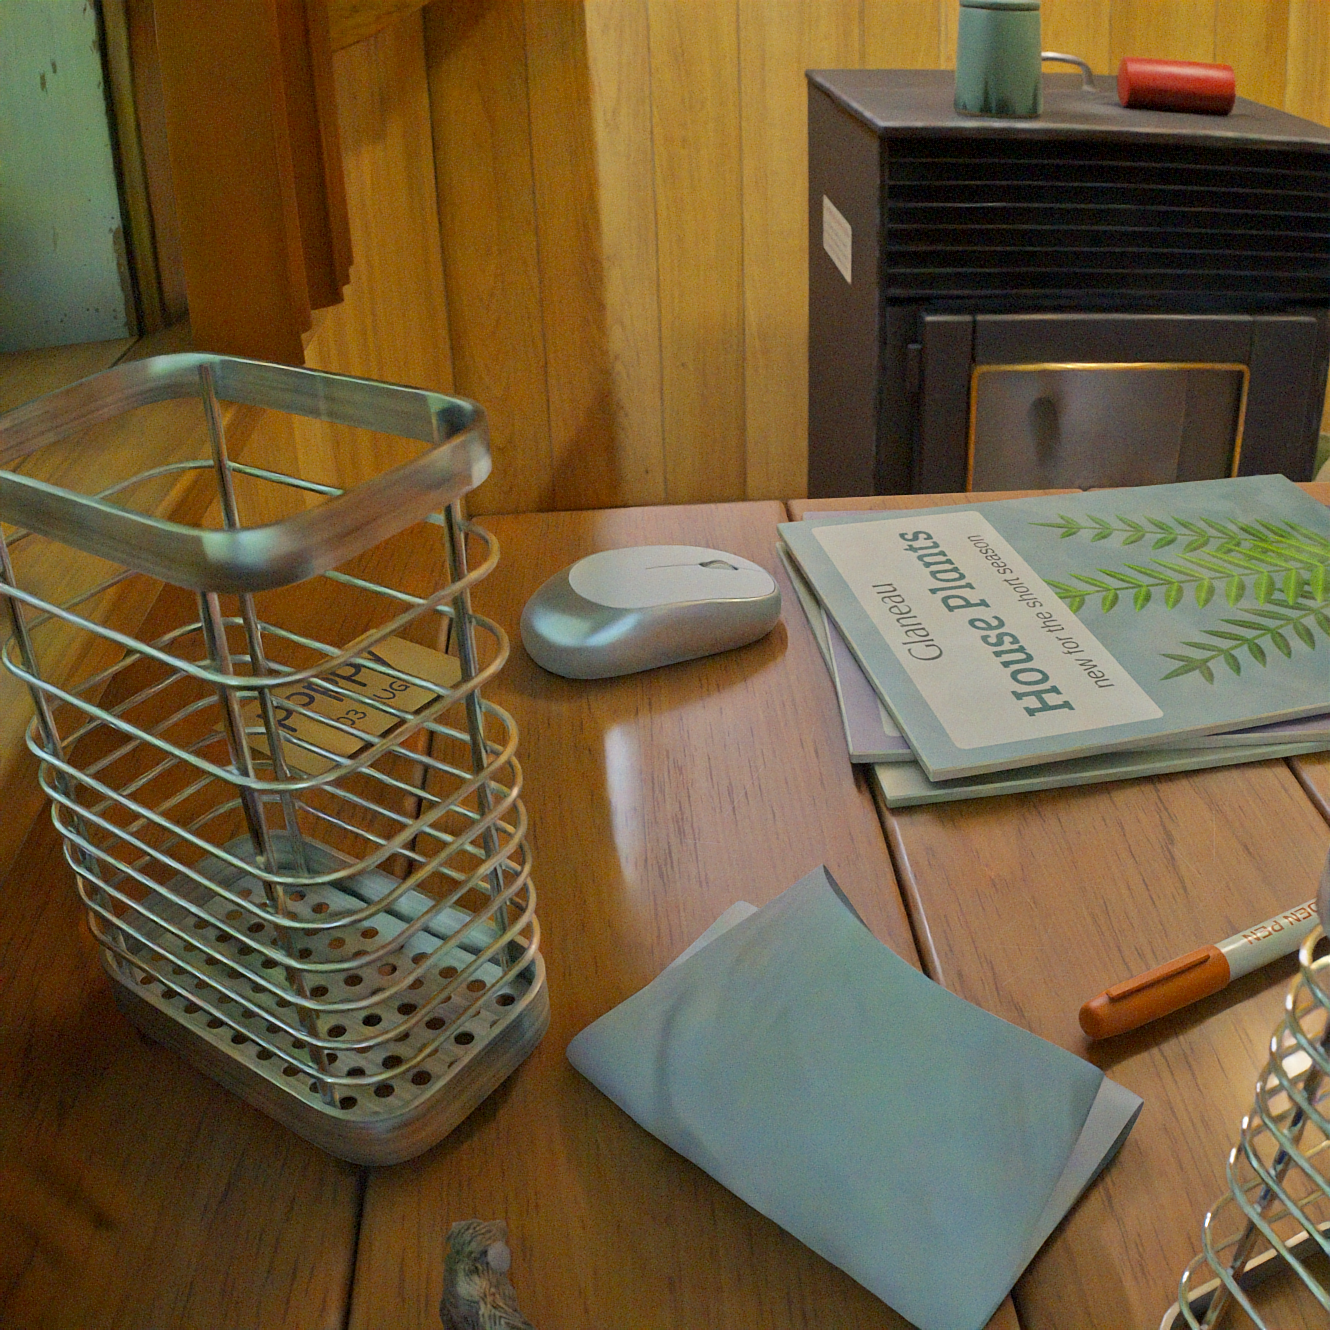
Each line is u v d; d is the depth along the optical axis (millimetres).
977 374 1438
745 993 316
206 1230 308
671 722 506
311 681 364
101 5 633
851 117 1483
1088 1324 277
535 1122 341
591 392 2222
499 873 349
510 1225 312
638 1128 339
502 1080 339
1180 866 419
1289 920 373
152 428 576
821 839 442
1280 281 1448
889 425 1506
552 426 2247
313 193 727
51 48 633
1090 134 1314
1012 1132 274
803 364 2215
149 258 700
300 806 396
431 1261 302
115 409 329
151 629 585
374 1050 343
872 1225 276
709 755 487
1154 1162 316
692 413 2248
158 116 695
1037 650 512
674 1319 287
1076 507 626
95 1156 327
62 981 387
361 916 279
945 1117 274
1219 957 362
